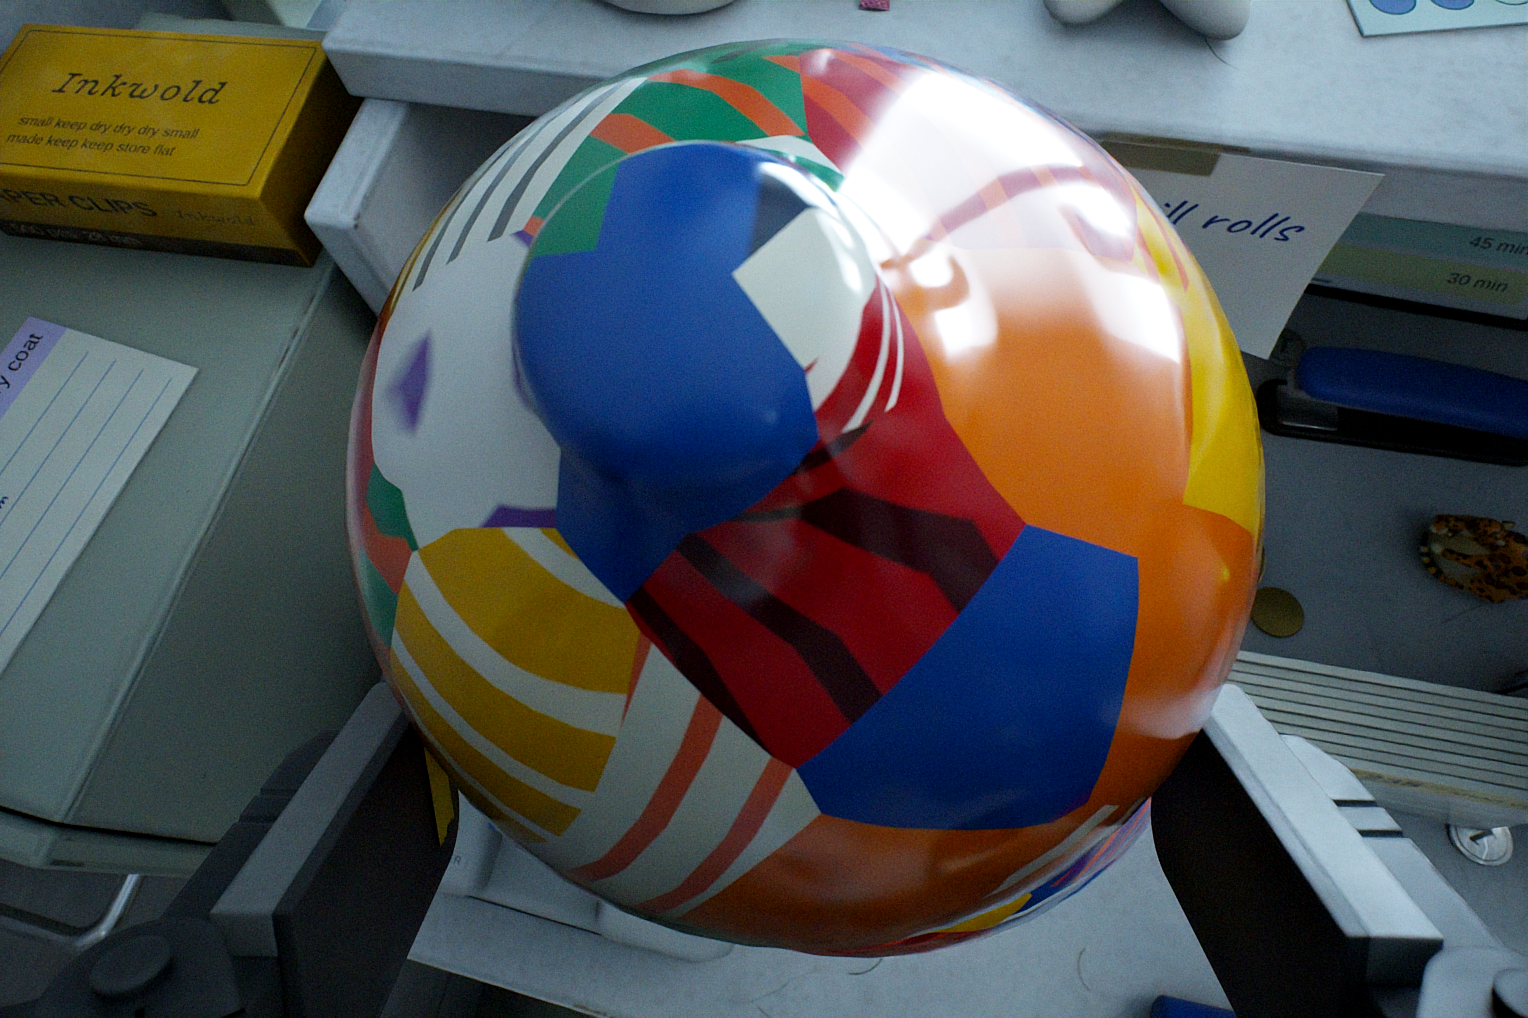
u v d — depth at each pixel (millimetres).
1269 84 277
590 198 57
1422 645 466
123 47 369
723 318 53
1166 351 78
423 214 366
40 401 345
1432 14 281
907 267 69
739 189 55
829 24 306
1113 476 73
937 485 67
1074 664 72
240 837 94
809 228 54
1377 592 480
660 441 53
